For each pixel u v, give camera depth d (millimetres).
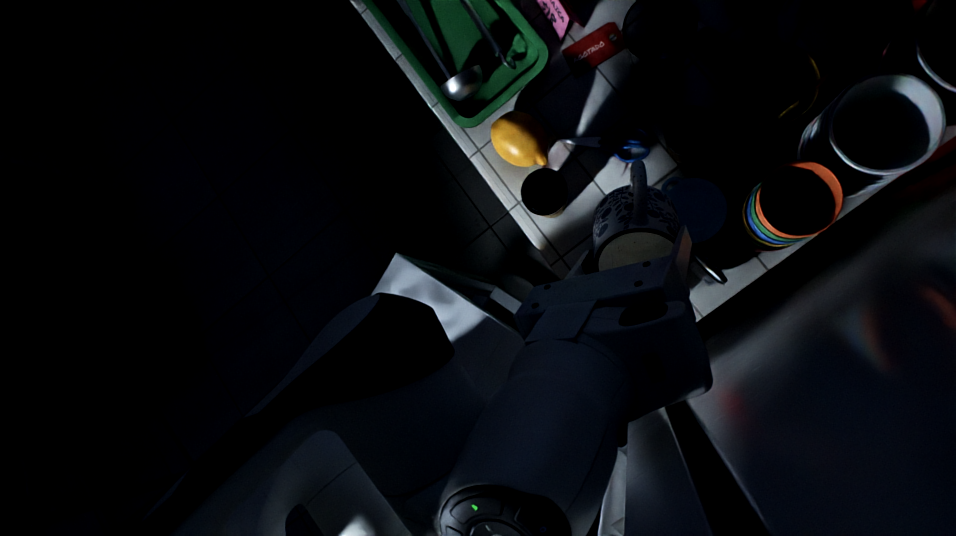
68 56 2292
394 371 368
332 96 1988
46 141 1974
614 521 515
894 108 667
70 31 2297
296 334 1965
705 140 792
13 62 2366
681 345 393
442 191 1867
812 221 693
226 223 2062
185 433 2050
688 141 801
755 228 695
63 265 1708
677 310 391
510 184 968
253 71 2073
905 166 615
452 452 385
